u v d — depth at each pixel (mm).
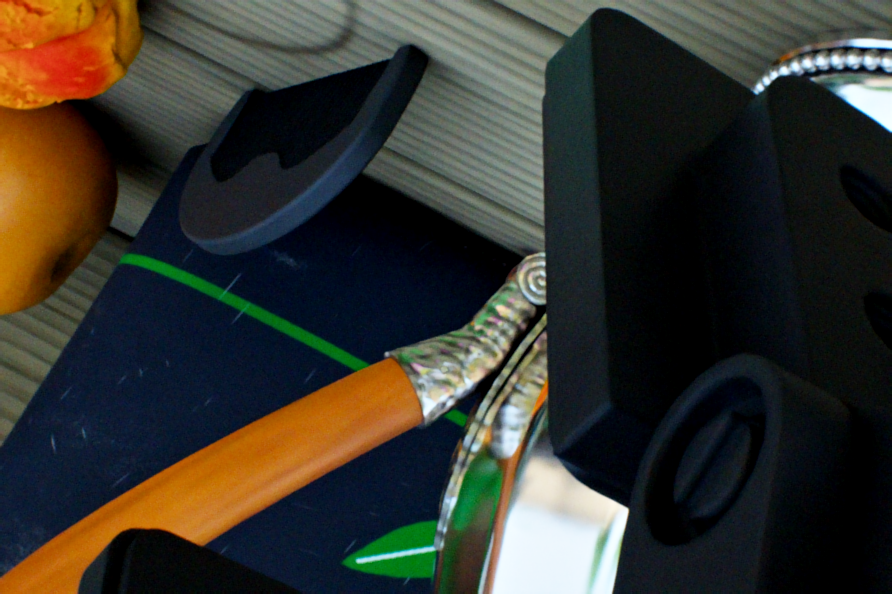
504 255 538
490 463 333
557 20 407
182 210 509
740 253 125
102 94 590
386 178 535
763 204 125
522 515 319
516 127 464
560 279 124
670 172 132
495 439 335
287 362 521
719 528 102
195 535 329
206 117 563
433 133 492
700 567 102
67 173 582
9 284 586
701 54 389
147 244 540
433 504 512
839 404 106
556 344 121
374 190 540
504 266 533
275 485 334
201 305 527
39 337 702
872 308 123
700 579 101
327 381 520
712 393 110
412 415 341
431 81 465
